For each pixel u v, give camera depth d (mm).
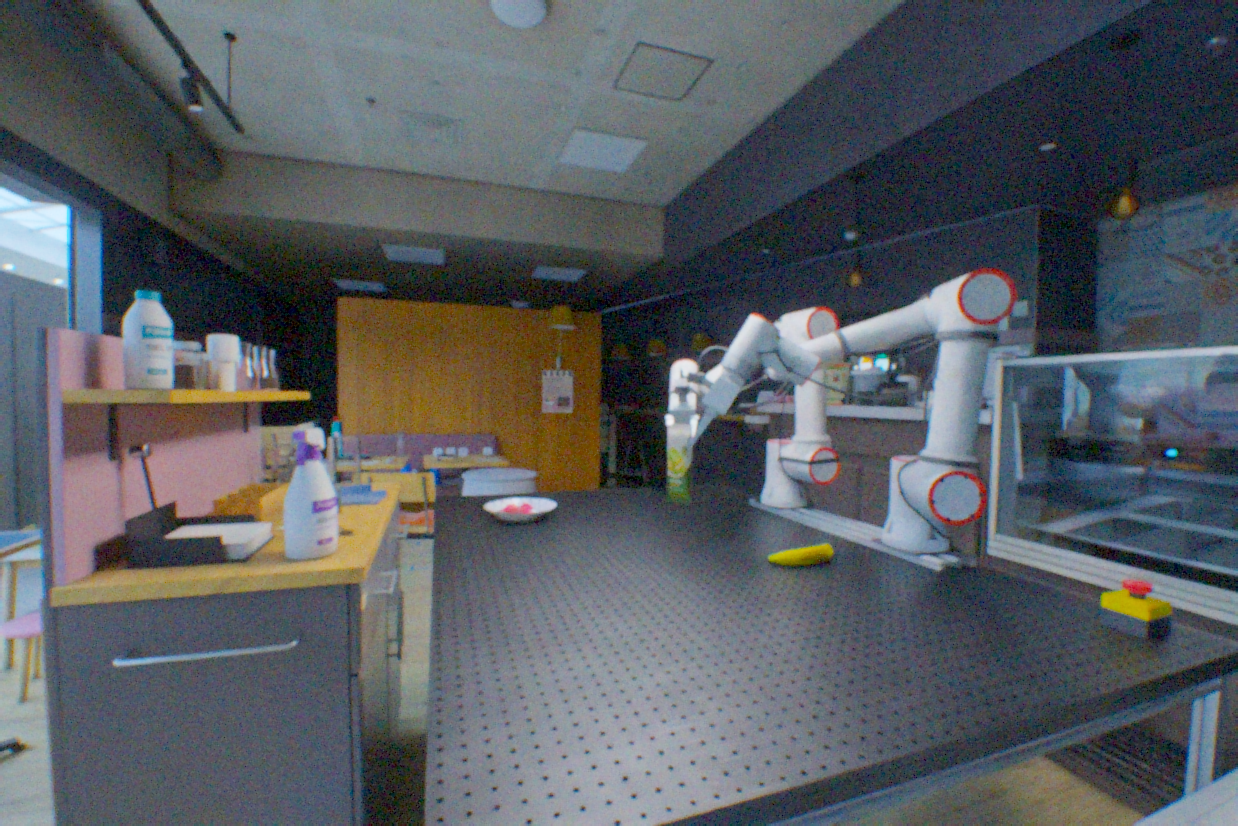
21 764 1663
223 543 984
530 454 5321
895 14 2712
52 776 843
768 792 506
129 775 872
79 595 836
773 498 1764
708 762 549
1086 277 3767
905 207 3677
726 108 3723
